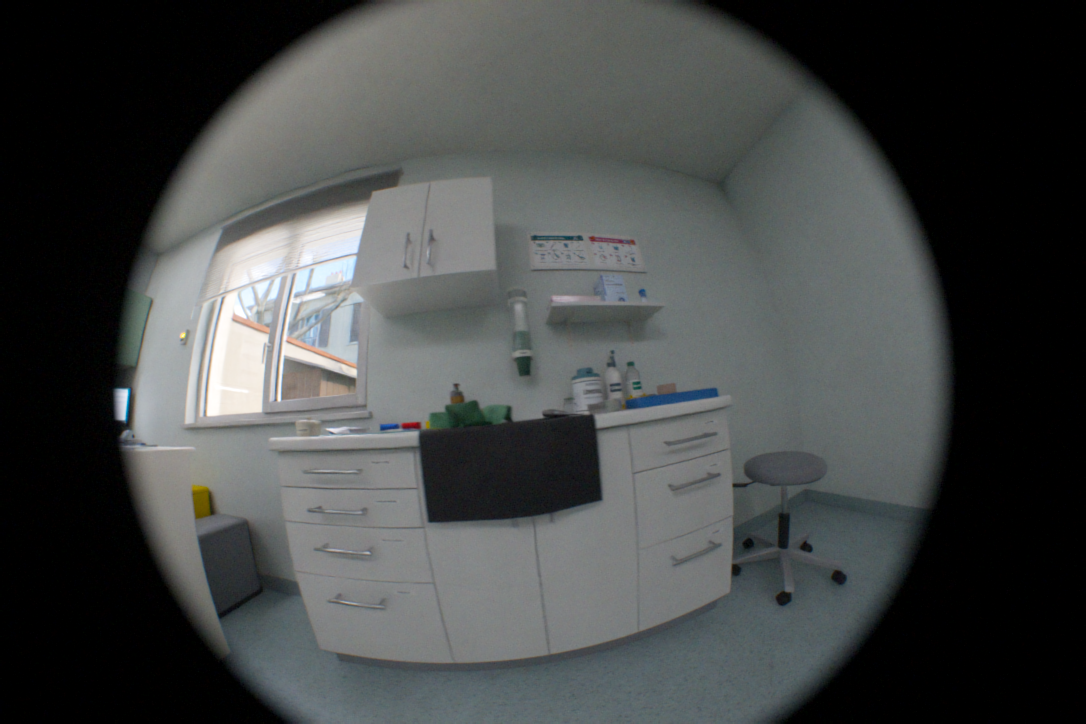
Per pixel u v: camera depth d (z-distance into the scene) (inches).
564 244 45.80
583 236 46.73
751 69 22.92
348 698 13.45
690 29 19.13
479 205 33.19
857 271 28.18
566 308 37.32
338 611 18.27
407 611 19.50
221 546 22.05
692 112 37.20
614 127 44.47
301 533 19.46
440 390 39.31
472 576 21.12
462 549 21.55
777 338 49.73
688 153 49.53
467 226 32.29
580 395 36.05
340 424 36.42
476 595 20.76
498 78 31.84
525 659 21.55
